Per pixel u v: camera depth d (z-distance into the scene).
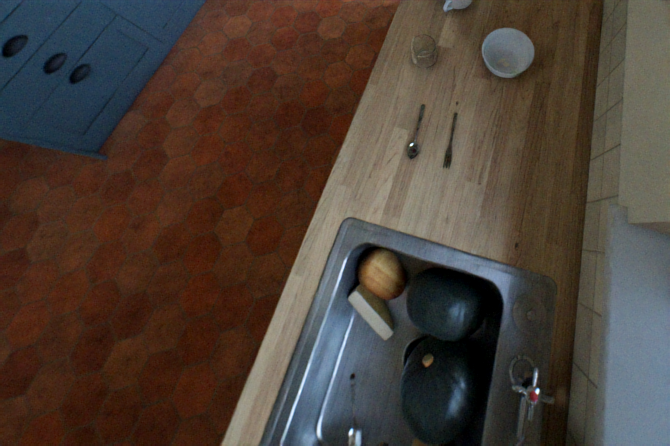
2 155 1.767
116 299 1.492
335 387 0.817
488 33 1.030
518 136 0.892
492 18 1.053
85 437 1.299
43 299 1.492
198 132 1.818
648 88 0.640
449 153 0.870
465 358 0.731
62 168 1.737
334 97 1.903
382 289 0.840
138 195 1.680
